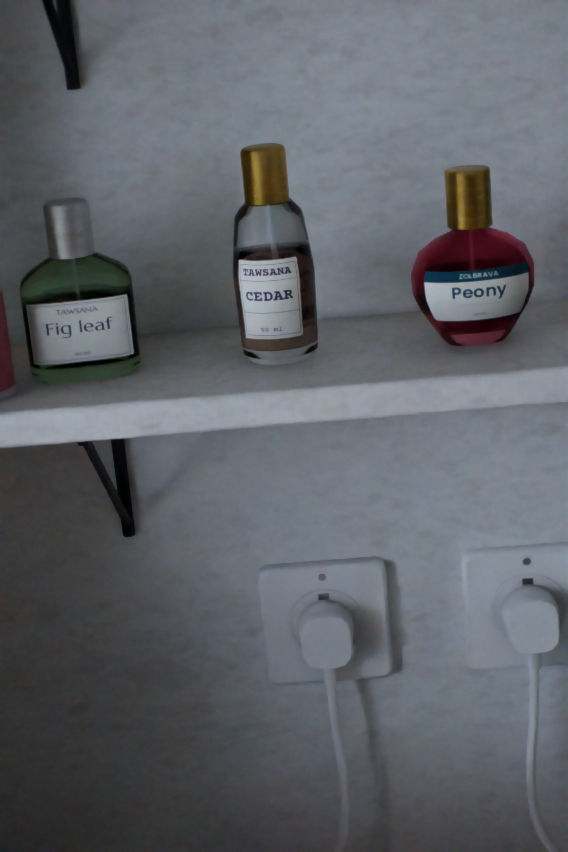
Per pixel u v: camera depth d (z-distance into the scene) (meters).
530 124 0.990
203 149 0.997
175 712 1.107
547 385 0.876
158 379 0.922
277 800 1.125
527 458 1.052
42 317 0.918
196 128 0.993
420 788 1.121
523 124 0.990
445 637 1.089
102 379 0.933
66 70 0.972
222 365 0.939
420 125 0.991
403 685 1.099
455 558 1.072
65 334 0.921
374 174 1.000
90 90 0.987
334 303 1.023
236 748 1.114
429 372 0.888
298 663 1.085
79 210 0.910
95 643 1.093
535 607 1.045
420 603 1.082
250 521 1.066
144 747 1.115
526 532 1.066
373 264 1.016
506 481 1.056
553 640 1.052
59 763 1.119
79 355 0.925
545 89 0.984
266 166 0.903
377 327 0.991
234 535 1.069
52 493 1.062
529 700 1.101
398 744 1.112
